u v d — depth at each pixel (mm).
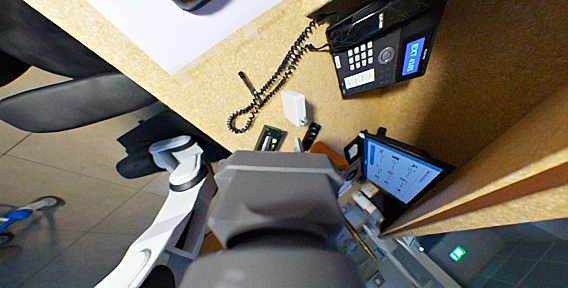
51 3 128
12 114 189
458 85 321
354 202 1415
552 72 208
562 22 178
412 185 456
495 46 239
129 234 1106
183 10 176
